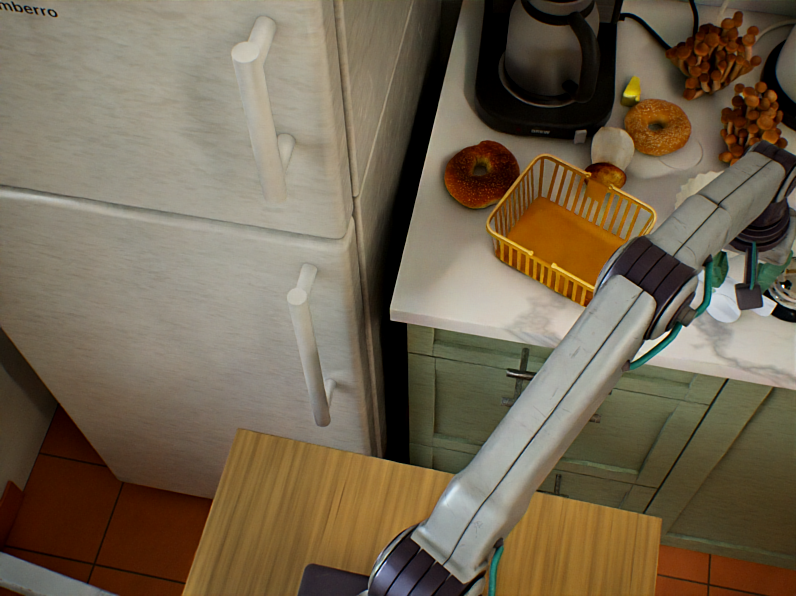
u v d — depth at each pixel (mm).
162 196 1054
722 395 1307
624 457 1567
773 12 1454
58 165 1043
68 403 1679
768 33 1438
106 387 1577
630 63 1415
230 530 1200
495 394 1466
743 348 1186
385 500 1214
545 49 1252
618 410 1427
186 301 1256
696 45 1315
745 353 1183
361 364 1335
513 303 1223
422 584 777
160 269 1196
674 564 1965
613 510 1203
